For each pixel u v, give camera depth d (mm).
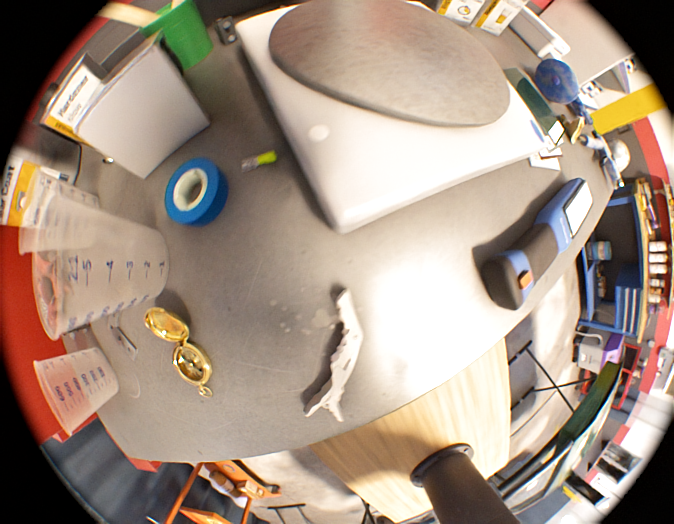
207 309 148
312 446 210
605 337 954
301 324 156
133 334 138
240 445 151
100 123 52
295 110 104
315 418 159
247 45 99
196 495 638
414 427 223
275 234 153
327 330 159
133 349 134
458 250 168
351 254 159
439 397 225
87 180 119
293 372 156
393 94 98
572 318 1326
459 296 169
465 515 103
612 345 807
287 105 104
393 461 222
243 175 149
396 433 221
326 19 91
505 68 180
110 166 127
